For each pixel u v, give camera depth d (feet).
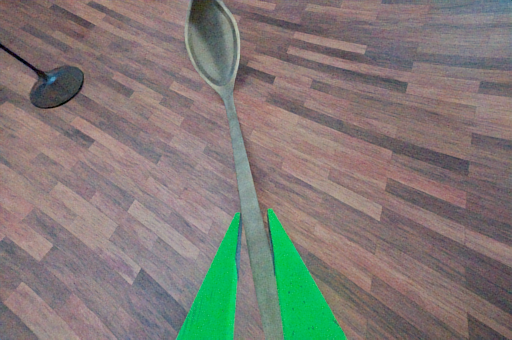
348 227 0.597
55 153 0.881
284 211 0.642
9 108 1.010
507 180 0.599
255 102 0.835
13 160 0.891
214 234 0.649
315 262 0.575
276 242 0.390
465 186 0.603
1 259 0.735
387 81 0.771
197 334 0.259
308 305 0.272
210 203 0.692
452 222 0.574
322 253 0.581
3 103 1.026
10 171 0.871
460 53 0.766
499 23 0.784
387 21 0.882
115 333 0.594
